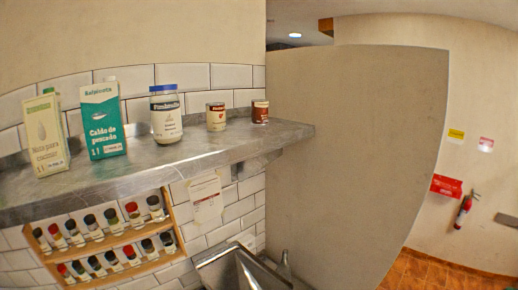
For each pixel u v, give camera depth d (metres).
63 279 0.268
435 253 1.479
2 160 0.143
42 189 0.164
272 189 0.960
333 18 2.028
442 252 1.402
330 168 0.691
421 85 0.405
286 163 0.853
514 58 0.531
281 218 0.955
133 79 0.468
